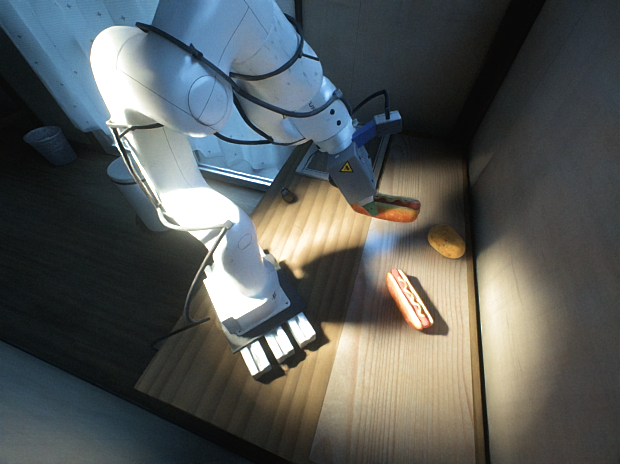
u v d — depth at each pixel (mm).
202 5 204
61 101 1771
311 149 1028
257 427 477
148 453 505
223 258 392
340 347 564
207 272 639
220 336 581
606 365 305
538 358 410
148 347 1203
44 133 2049
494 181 737
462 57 957
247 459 907
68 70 1589
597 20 482
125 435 557
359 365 542
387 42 997
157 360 549
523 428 403
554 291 413
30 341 1221
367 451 454
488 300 602
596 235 364
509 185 646
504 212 635
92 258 1518
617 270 322
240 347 521
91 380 1095
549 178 499
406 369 537
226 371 536
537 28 722
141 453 488
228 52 237
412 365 542
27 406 470
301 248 735
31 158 2149
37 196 1856
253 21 234
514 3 809
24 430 368
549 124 546
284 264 701
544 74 619
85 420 539
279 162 1557
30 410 457
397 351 559
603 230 356
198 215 375
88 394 822
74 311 1313
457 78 1009
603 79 428
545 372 389
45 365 1019
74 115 1854
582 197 407
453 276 676
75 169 2055
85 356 1179
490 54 916
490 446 466
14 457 290
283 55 279
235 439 991
